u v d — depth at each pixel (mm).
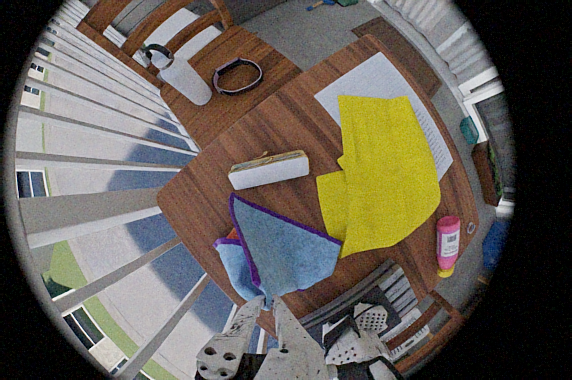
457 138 762
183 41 498
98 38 259
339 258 230
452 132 772
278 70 513
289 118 247
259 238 203
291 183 244
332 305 215
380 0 840
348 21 899
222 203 256
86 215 170
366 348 91
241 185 232
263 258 159
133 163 372
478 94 545
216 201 257
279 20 967
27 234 68
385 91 226
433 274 198
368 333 150
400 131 213
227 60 538
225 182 256
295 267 232
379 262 220
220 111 534
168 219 268
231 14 861
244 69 528
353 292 211
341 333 130
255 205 246
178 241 347
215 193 258
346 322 137
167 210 269
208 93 513
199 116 543
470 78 579
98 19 223
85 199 182
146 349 115
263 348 265
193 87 433
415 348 680
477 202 700
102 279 144
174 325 182
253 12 938
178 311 211
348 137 233
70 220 139
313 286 234
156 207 341
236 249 169
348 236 211
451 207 199
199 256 259
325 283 231
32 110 125
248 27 994
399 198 202
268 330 240
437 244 189
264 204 248
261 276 123
